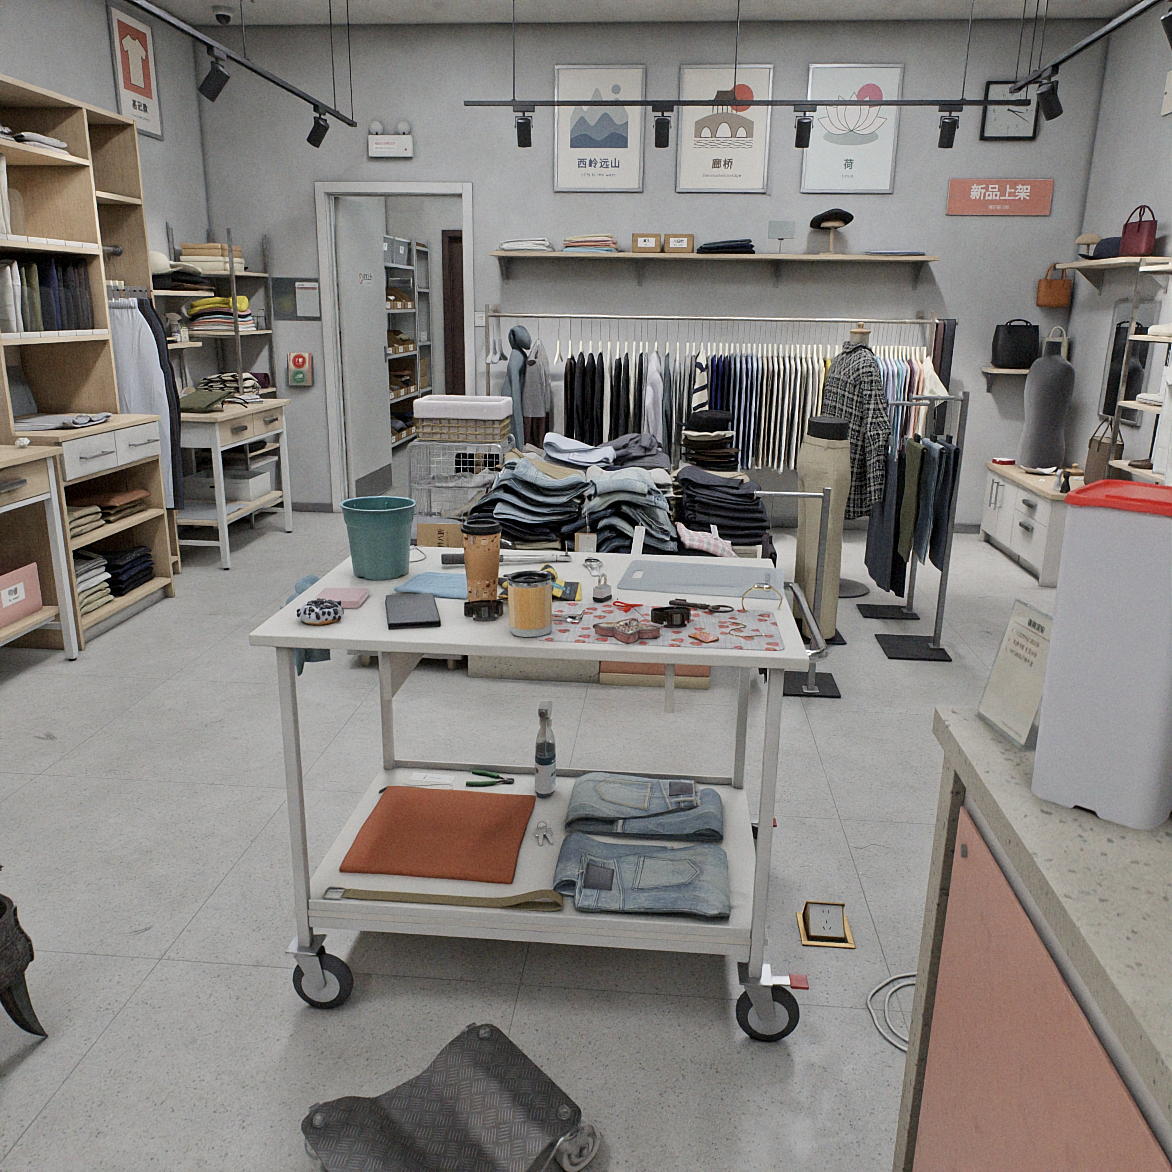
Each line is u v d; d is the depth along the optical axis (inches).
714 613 76.26
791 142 232.49
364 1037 76.88
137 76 213.53
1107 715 39.02
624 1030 78.04
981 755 45.50
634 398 242.65
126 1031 77.14
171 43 227.73
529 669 149.78
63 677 148.61
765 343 245.39
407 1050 75.61
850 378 184.02
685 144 234.34
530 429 234.51
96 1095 70.92
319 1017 78.96
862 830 108.45
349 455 267.56
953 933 49.77
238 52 237.70
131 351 185.39
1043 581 204.69
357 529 82.81
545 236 243.04
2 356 148.12
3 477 137.03
